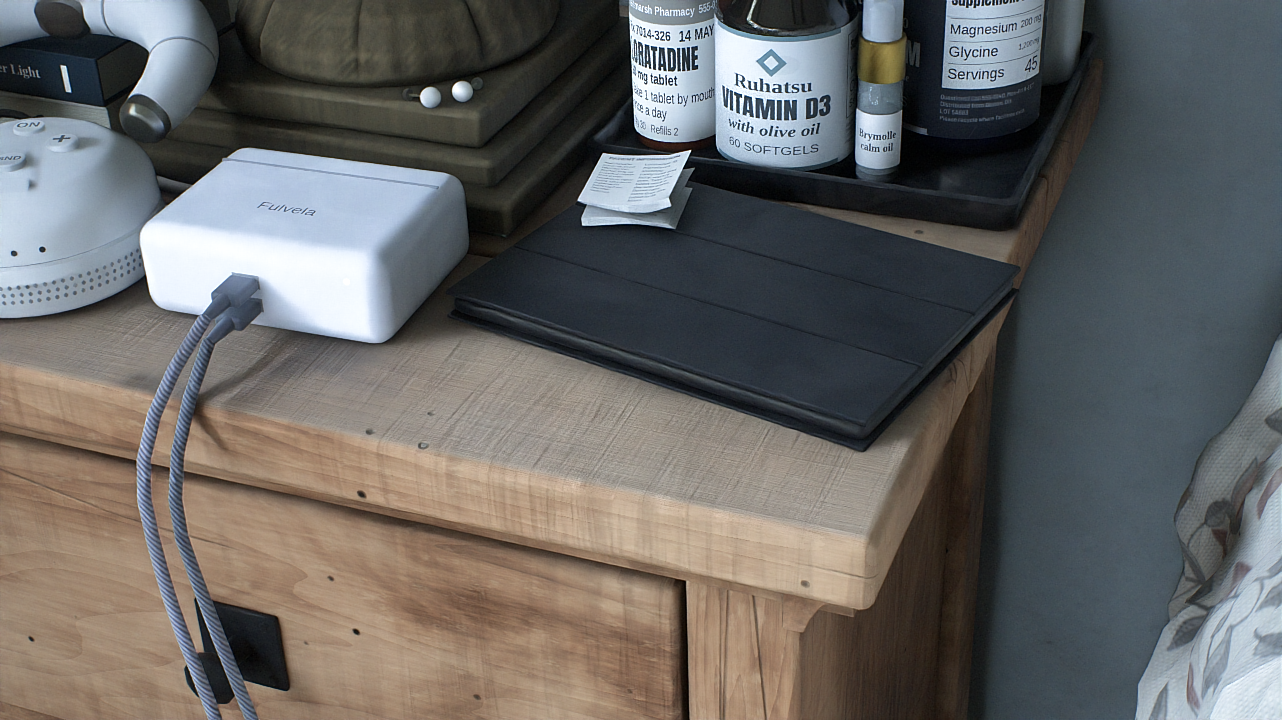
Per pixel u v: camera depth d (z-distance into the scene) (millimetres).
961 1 793
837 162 815
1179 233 1000
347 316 707
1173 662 724
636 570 696
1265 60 936
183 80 788
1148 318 1031
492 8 818
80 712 862
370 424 669
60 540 804
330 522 736
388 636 757
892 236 753
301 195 739
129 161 754
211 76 807
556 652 725
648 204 757
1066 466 1099
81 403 706
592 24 883
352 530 733
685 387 681
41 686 863
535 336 715
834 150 810
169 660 818
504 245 784
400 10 804
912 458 643
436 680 759
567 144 828
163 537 778
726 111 809
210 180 754
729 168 808
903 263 733
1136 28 952
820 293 715
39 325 739
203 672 687
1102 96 977
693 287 722
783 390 657
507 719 755
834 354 676
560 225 771
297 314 715
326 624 767
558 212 808
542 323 705
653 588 690
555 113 836
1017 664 1187
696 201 785
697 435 656
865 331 690
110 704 850
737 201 784
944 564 1022
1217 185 978
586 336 695
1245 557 715
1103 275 1029
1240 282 1001
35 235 719
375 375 698
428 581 732
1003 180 812
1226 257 996
